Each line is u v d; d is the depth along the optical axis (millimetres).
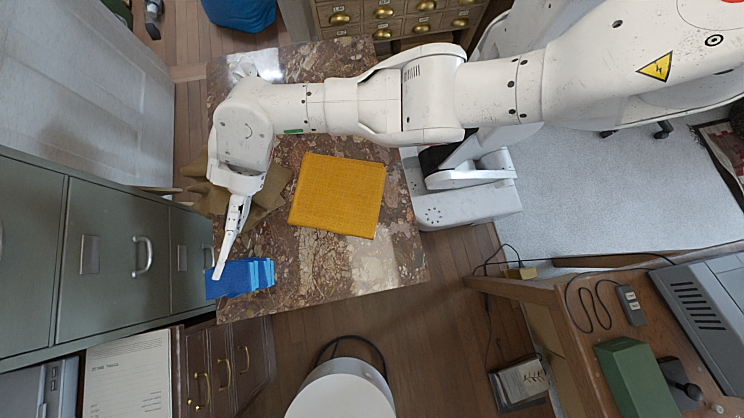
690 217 1544
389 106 374
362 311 1408
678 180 1603
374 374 964
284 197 747
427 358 1352
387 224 729
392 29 1206
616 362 587
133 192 745
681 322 622
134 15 1913
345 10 1071
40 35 995
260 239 717
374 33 1205
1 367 421
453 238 1511
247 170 513
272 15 1897
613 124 295
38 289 489
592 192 1580
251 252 708
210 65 861
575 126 313
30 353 460
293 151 784
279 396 1306
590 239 1508
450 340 1374
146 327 700
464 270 1465
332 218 719
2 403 610
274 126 389
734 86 223
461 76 327
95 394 653
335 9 1055
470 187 1193
